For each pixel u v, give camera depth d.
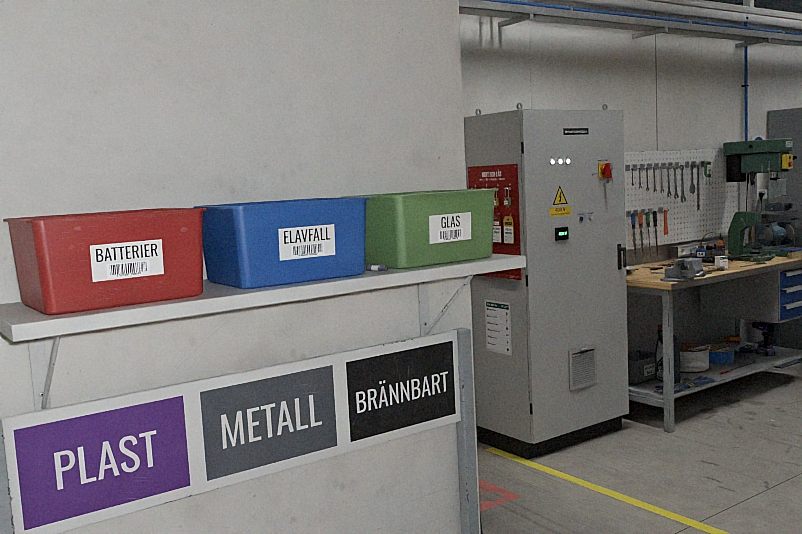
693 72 5.742
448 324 1.735
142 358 1.355
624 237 4.680
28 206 1.238
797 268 5.428
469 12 4.326
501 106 4.711
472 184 4.525
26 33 1.221
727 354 5.461
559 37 4.949
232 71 1.415
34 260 1.071
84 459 1.279
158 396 1.342
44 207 1.251
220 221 1.268
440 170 1.696
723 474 4.060
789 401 5.215
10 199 1.223
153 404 1.338
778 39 5.906
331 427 1.542
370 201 1.435
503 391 4.508
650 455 4.378
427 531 1.738
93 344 1.307
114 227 1.104
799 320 6.279
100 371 1.316
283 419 1.481
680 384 4.943
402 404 1.637
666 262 5.542
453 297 1.598
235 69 1.418
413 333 1.682
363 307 1.606
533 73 4.842
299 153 1.502
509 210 4.301
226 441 1.418
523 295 4.293
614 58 5.250
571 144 4.376
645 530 3.484
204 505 1.436
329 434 1.541
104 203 1.303
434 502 1.744
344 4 1.537
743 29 5.633
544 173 4.272
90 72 1.278
